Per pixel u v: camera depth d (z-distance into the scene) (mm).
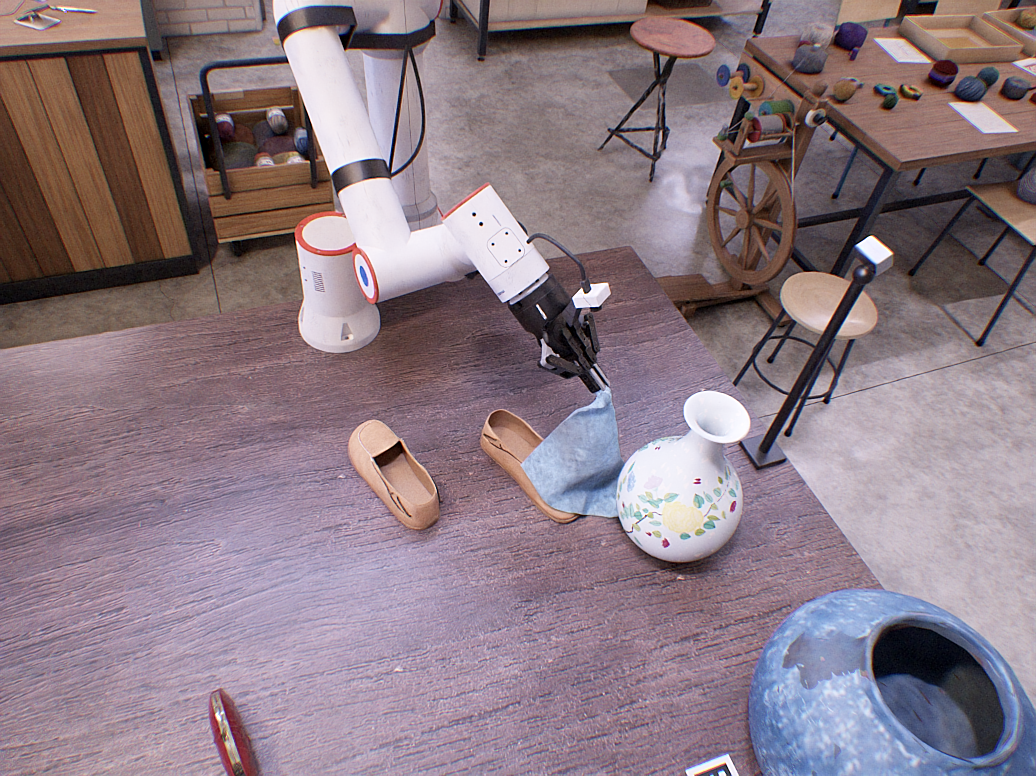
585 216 3306
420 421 1280
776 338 2654
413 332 1422
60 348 1311
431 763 923
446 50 4259
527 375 1376
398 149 1200
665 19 3314
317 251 1224
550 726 966
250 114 3020
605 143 3647
